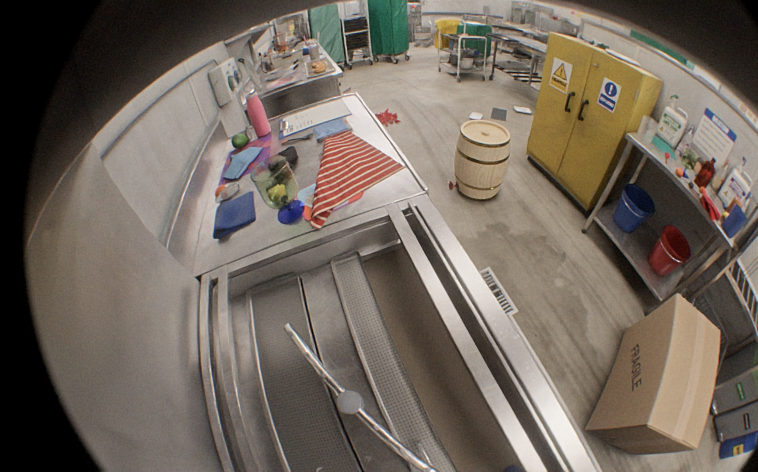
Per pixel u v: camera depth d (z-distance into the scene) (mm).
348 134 864
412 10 5096
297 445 360
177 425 196
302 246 570
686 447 321
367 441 381
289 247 561
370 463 350
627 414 642
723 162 716
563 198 1938
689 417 403
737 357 538
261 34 1587
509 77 3991
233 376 360
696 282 1126
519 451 291
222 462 234
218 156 835
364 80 3841
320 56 1984
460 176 1807
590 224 1626
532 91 3560
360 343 517
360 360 493
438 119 2754
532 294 1428
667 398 511
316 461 343
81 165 108
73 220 95
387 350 509
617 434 659
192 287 449
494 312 459
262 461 316
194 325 404
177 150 532
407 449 339
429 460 338
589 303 1356
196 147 670
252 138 927
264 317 545
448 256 541
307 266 619
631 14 74
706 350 566
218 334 449
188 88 584
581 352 1170
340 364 484
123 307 195
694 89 734
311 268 631
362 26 3817
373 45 4349
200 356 377
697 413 392
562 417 319
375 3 3530
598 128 1350
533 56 2656
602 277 1462
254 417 382
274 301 574
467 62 3497
